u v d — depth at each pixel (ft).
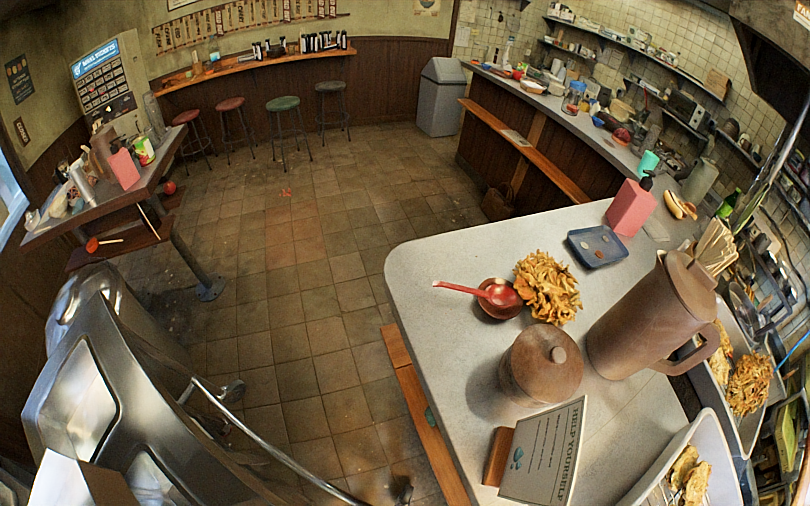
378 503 2.715
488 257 1.638
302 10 5.848
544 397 0.880
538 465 0.638
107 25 2.939
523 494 0.608
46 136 2.697
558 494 0.462
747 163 3.213
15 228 1.878
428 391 1.121
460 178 7.701
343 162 7.818
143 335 2.421
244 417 3.289
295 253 5.497
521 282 1.383
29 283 2.313
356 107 9.006
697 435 0.706
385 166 7.803
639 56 5.471
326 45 6.940
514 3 7.221
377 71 8.227
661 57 4.410
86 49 2.924
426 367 1.178
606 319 1.143
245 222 5.961
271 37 6.131
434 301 1.413
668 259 0.808
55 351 0.831
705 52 3.214
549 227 1.876
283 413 3.454
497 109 5.822
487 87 5.894
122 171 1.932
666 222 2.173
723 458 0.475
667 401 0.984
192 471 0.776
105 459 0.587
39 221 1.583
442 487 1.522
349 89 8.414
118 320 1.288
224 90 6.706
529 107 4.869
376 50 7.636
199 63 5.450
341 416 3.549
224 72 5.552
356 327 4.560
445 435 1.012
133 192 2.049
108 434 0.698
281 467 2.886
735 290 2.559
